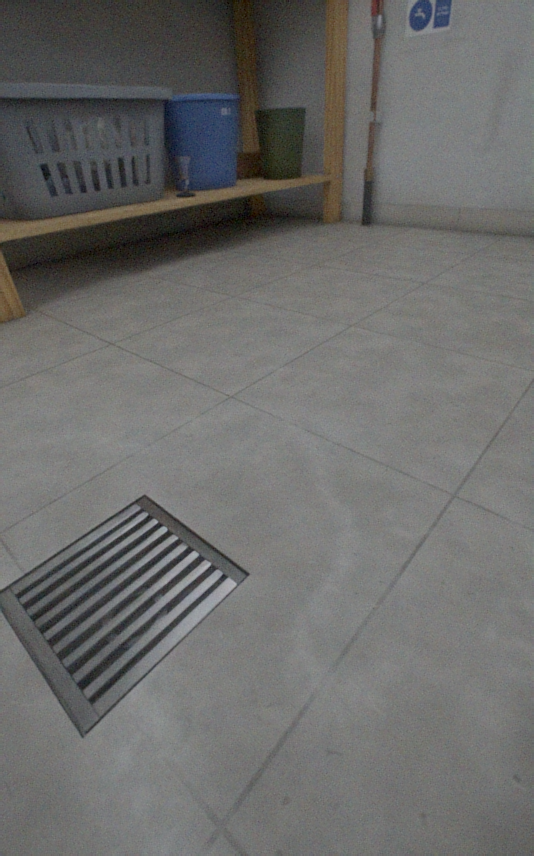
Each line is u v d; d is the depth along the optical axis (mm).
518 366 649
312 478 462
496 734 259
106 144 1092
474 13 1212
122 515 431
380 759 251
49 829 230
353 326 812
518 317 811
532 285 965
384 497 433
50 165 963
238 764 253
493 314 829
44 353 781
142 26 1395
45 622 337
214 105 1236
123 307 978
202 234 1683
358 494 438
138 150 1102
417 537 388
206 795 241
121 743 264
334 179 1642
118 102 1012
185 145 1290
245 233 1652
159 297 1026
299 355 718
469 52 1262
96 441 539
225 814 234
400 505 422
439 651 302
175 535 407
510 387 598
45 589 364
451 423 533
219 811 235
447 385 612
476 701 274
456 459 476
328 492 443
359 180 1665
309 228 1672
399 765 248
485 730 261
